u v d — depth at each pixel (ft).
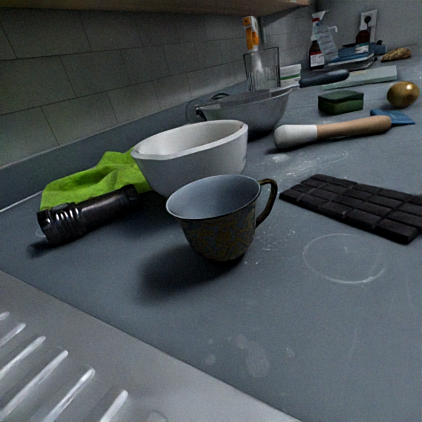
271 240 0.752
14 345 0.580
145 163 0.857
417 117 1.444
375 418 0.363
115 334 0.552
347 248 0.664
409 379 0.395
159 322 0.578
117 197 1.020
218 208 0.759
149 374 0.463
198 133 1.155
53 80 1.631
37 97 1.567
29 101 1.535
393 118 1.444
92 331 0.571
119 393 0.433
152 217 1.023
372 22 5.663
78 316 0.618
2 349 0.577
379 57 4.815
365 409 0.374
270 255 0.697
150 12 2.196
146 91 2.240
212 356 0.487
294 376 0.430
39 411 0.433
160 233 0.907
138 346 0.516
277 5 3.150
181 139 1.157
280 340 0.488
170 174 0.831
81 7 1.637
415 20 5.434
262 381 0.433
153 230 0.934
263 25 3.865
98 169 1.442
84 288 0.729
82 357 0.519
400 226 0.662
